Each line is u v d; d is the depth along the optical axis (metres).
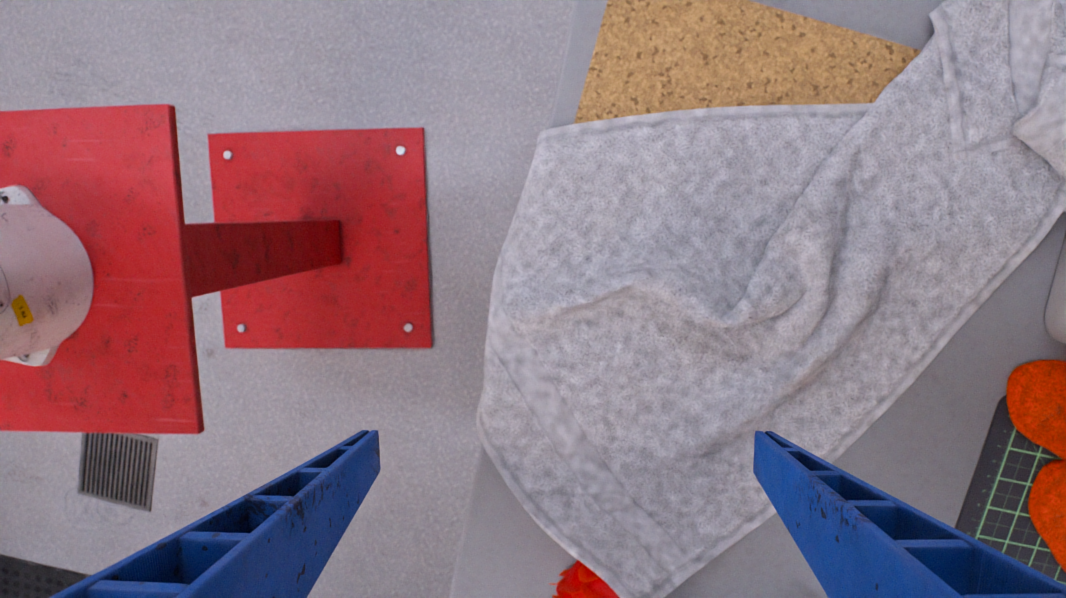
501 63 1.307
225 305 1.401
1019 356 0.455
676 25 0.430
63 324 0.598
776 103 0.434
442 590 1.492
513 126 1.325
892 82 0.418
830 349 0.431
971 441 0.466
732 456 0.472
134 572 0.078
